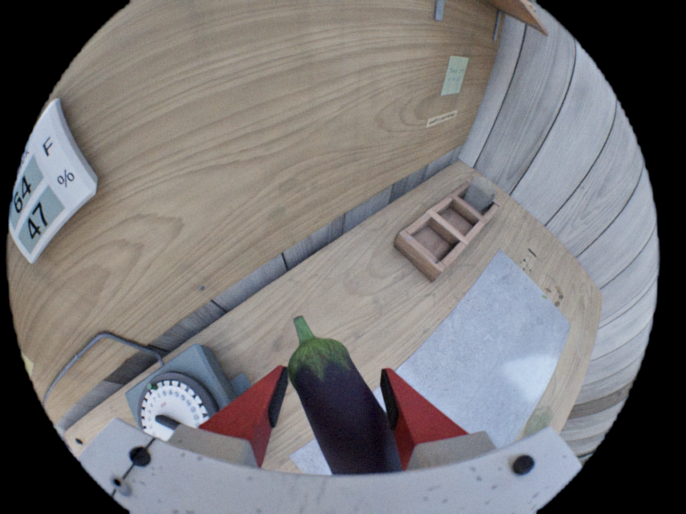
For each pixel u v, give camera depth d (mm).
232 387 287
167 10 61
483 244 422
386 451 74
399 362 312
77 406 205
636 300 232
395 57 207
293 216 308
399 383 92
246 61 131
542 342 307
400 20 166
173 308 261
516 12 135
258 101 164
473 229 394
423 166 466
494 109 442
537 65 266
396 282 380
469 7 175
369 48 181
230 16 95
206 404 226
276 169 233
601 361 394
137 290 202
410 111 301
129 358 250
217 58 116
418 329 337
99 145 97
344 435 78
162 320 259
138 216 157
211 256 254
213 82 129
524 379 278
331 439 79
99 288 161
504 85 377
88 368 190
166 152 142
